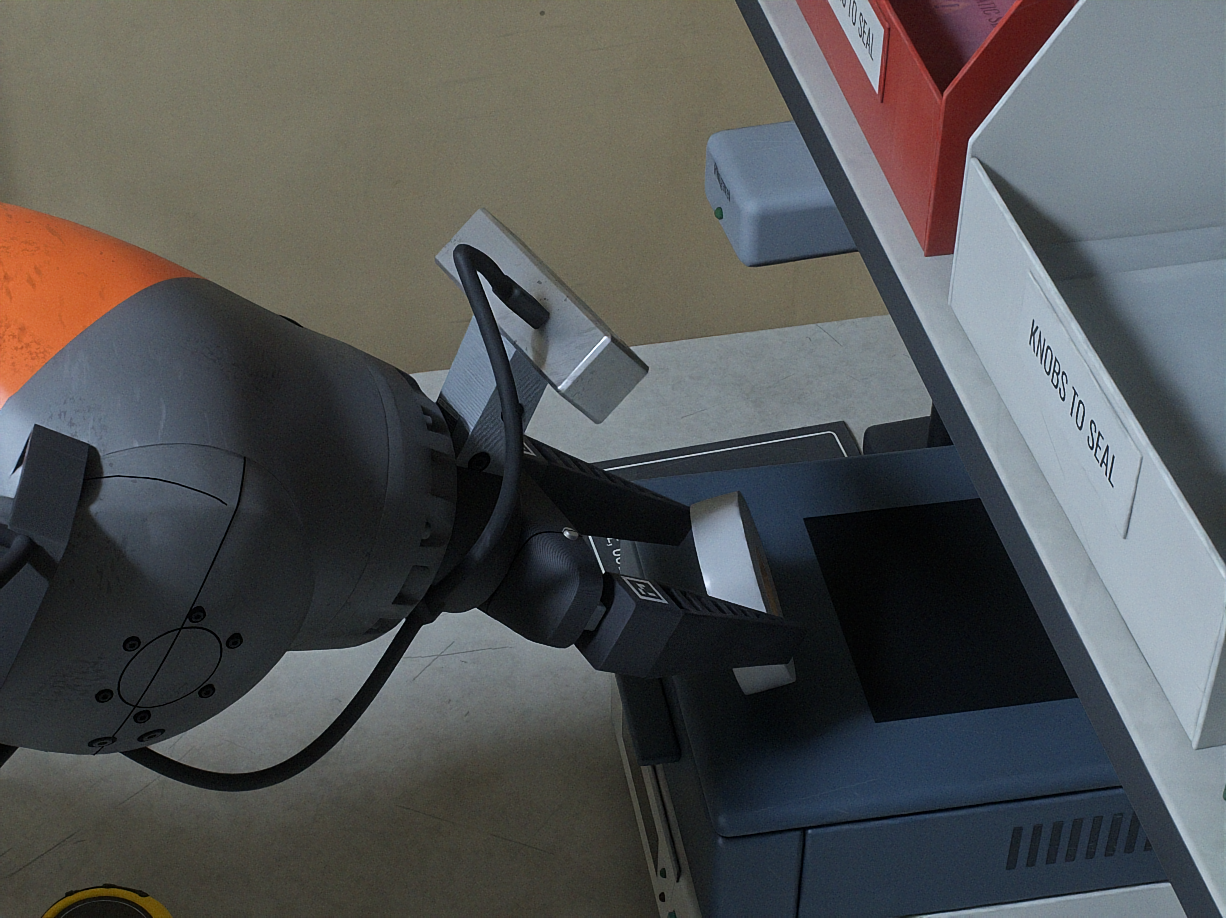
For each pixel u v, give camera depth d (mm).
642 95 1958
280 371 723
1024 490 619
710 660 863
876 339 1411
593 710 1187
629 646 825
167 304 696
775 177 1126
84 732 682
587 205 2017
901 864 945
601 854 1119
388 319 2049
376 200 1968
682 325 2122
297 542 687
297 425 722
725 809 915
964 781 927
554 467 899
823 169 751
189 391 681
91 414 665
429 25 1874
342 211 1968
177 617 663
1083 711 955
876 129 727
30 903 1093
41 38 1811
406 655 1213
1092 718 580
